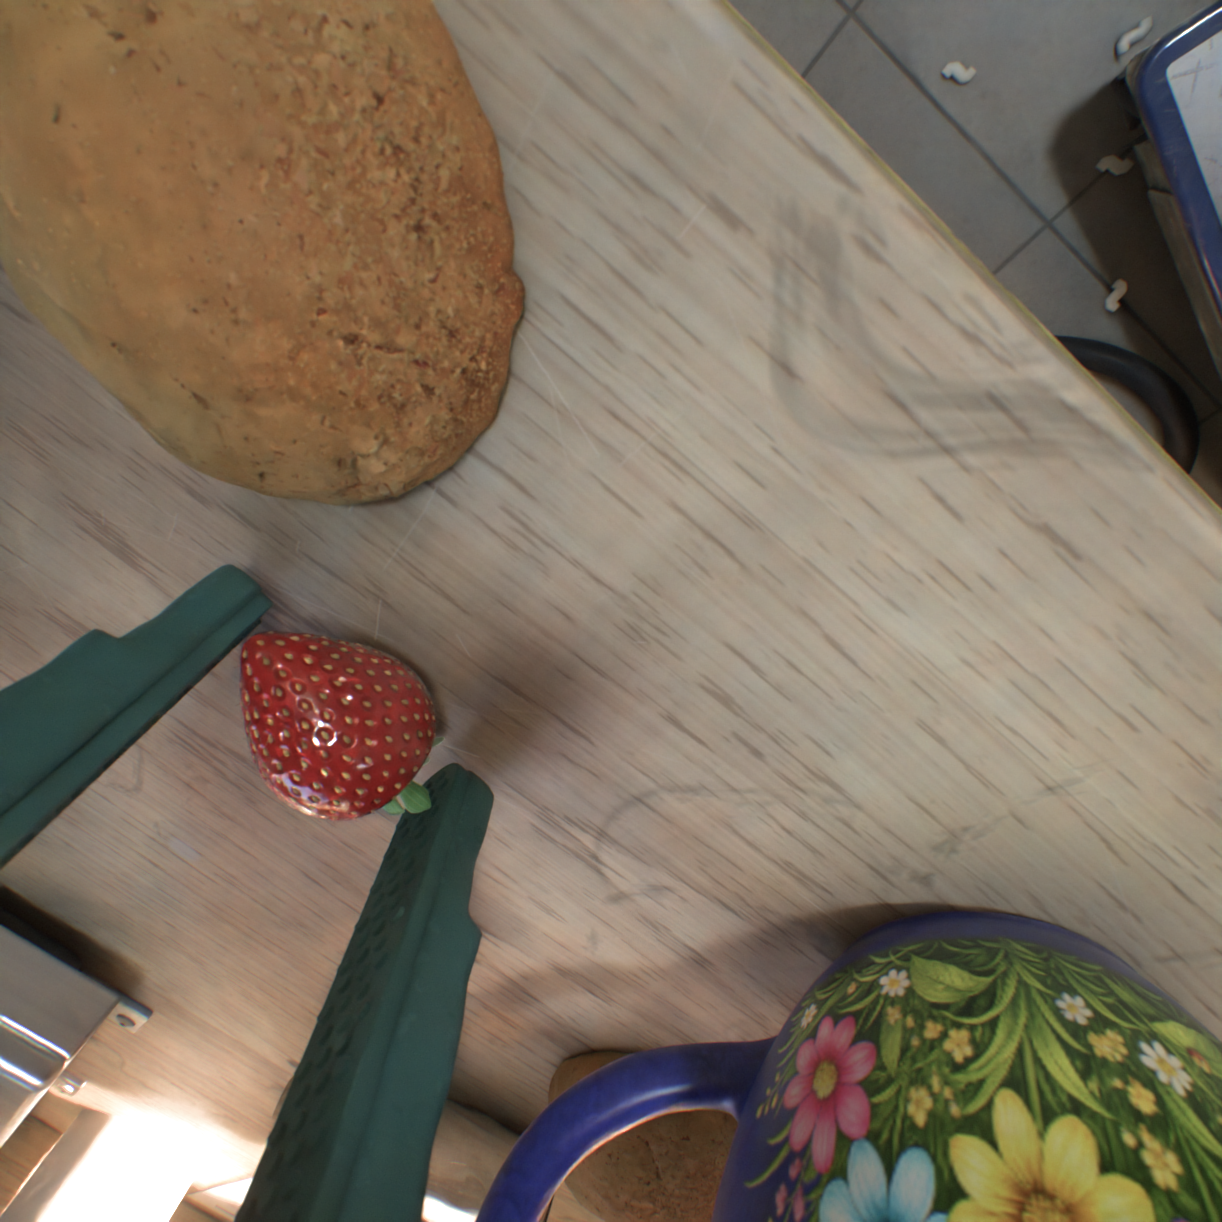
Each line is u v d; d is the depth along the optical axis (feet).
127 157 0.244
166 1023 1.032
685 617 0.403
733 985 0.592
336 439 0.317
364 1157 0.273
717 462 0.349
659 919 0.567
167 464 0.442
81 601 0.540
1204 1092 0.335
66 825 0.760
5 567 0.542
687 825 0.497
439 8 0.277
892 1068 0.361
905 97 2.504
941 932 0.445
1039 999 0.375
